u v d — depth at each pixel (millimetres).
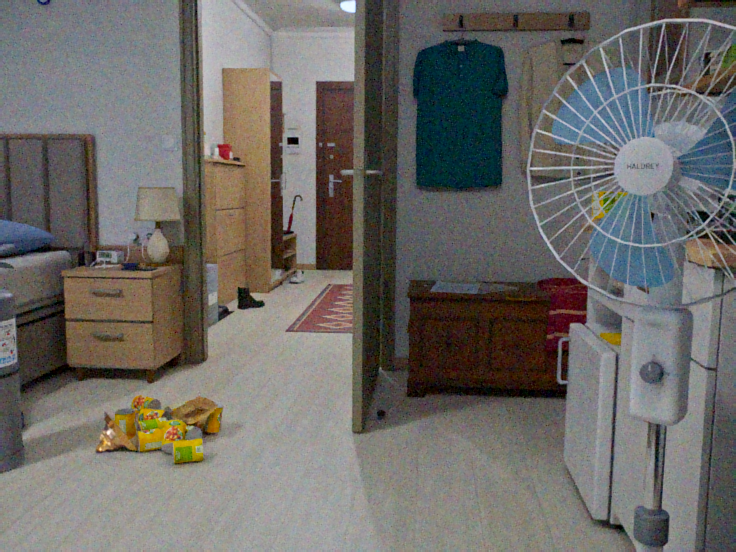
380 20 3365
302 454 2561
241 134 6287
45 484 2283
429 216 3648
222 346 4284
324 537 1954
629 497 1805
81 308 3403
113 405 3111
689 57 2703
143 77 3688
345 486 2290
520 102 3482
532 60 3450
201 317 3865
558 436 2775
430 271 3682
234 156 6316
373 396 3284
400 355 3750
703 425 1338
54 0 3679
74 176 3674
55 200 3700
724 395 1326
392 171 3628
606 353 1949
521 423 2925
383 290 3708
